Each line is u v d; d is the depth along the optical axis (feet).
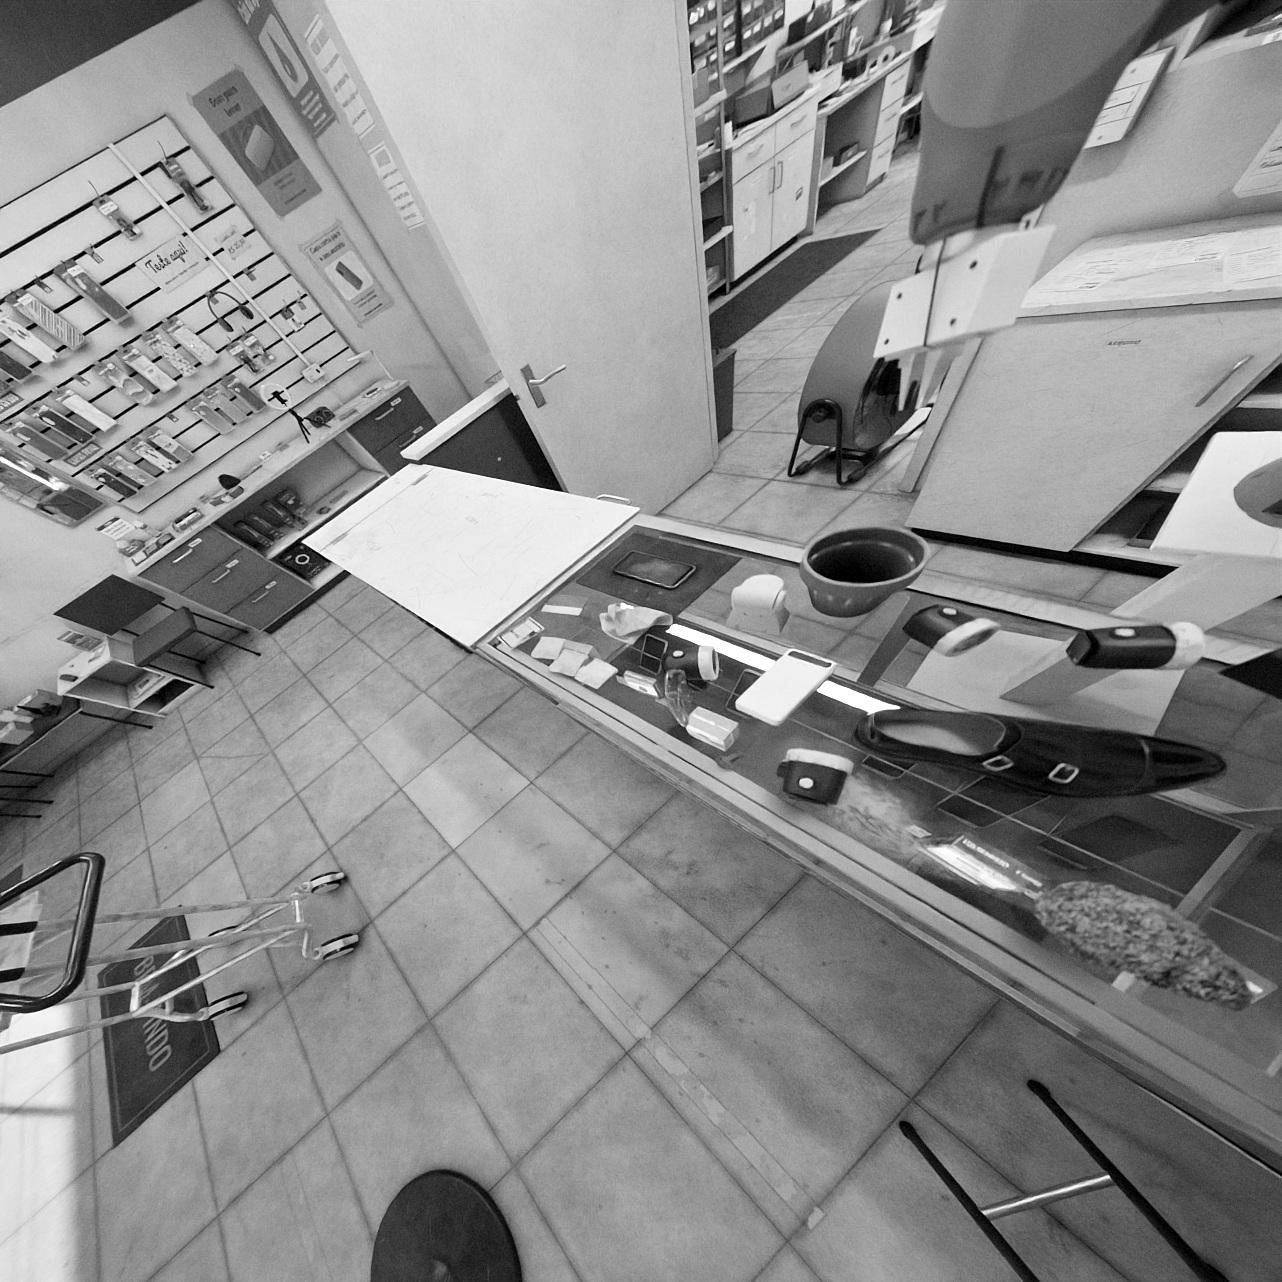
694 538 2.844
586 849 4.826
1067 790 1.413
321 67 5.663
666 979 3.929
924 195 1.154
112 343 6.747
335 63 5.514
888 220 10.896
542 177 3.690
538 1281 3.198
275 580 9.279
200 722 9.068
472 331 8.427
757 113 9.644
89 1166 4.796
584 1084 3.724
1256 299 2.598
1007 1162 2.787
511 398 5.232
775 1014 3.550
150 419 7.502
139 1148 4.715
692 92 4.122
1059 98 0.954
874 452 6.488
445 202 3.407
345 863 5.842
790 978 3.641
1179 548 1.986
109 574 8.516
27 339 6.186
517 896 4.804
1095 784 1.374
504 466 5.751
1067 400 3.484
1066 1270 2.520
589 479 6.130
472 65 3.054
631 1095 3.581
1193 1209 2.489
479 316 4.063
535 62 3.240
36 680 8.867
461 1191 3.564
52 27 5.083
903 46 10.505
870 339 4.825
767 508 6.781
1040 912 1.287
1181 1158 2.588
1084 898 1.224
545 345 4.583
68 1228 4.517
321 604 10.080
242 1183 4.197
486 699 6.608
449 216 3.473
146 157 5.935
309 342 8.123
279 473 8.094
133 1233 4.284
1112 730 1.429
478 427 5.209
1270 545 1.866
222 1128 4.535
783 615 2.151
